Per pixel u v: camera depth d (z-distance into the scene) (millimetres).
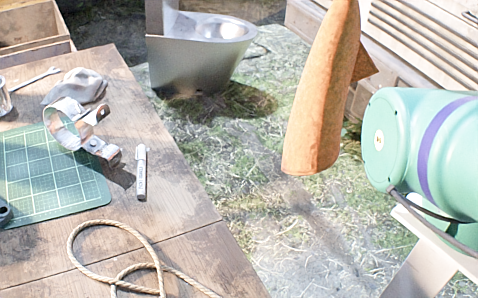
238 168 2022
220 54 2266
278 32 3125
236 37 2239
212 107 2407
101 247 711
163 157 884
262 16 3352
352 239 1659
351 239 1659
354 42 646
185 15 2471
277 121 2291
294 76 2642
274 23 3248
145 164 855
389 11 1586
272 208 1820
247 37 2238
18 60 1796
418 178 472
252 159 2067
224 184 1944
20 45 1833
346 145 2119
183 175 842
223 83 2467
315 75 667
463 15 1206
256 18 3322
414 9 1448
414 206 494
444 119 436
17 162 877
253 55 2856
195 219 754
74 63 1196
